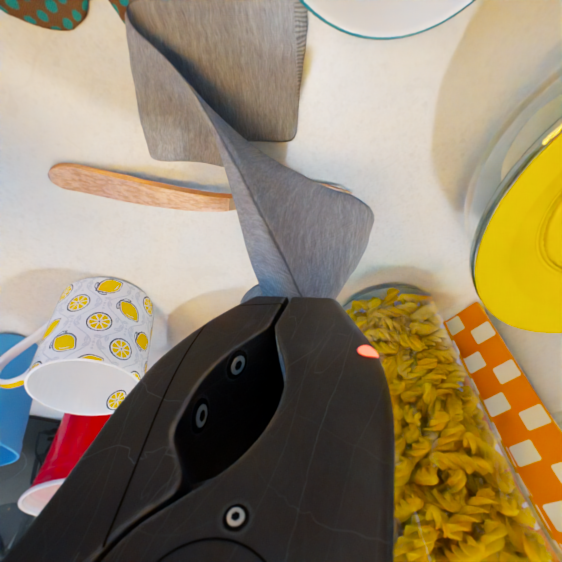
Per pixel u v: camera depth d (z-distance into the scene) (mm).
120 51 223
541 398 362
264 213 172
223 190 291
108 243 315
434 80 251
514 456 348
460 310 422
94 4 209
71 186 272
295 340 112
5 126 247
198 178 283
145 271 340
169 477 78
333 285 167
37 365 281
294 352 106
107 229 306
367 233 185
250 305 137
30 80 230
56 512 75
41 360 283
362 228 183
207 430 104
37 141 254
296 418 85
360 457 76
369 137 273
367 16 178
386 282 379
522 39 241
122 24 215
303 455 78
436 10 177
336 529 66
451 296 404
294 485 73
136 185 264
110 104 242
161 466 80
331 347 107
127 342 308
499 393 371
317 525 67
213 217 307
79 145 258
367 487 71
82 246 315
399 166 292
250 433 127
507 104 267
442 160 292
